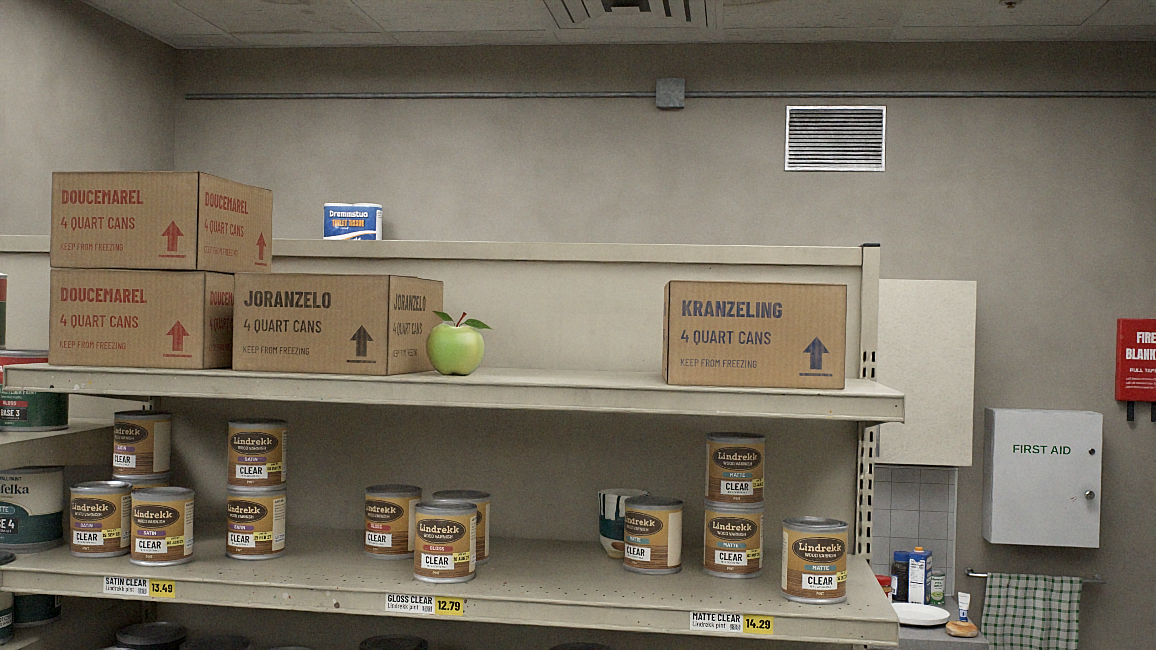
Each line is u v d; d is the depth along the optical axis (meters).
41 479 1.748
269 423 1.668
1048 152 4.043
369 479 1.947
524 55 4.300
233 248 1.672
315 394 1.522
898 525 4.108
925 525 4.095
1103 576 4.020
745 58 4.188
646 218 4.239
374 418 1.945
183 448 1.993
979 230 4.076
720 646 1.866
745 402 1.444
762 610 1.443
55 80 3.692
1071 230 4.033
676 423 1.875
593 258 1.881
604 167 4.260
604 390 1.469
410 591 1.500
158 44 4.345
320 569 1.613
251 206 1.724
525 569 1.647
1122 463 4.011
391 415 1.941
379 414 1.944
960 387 3.796
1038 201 4.048
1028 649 3.983
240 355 1.576
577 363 1.897
